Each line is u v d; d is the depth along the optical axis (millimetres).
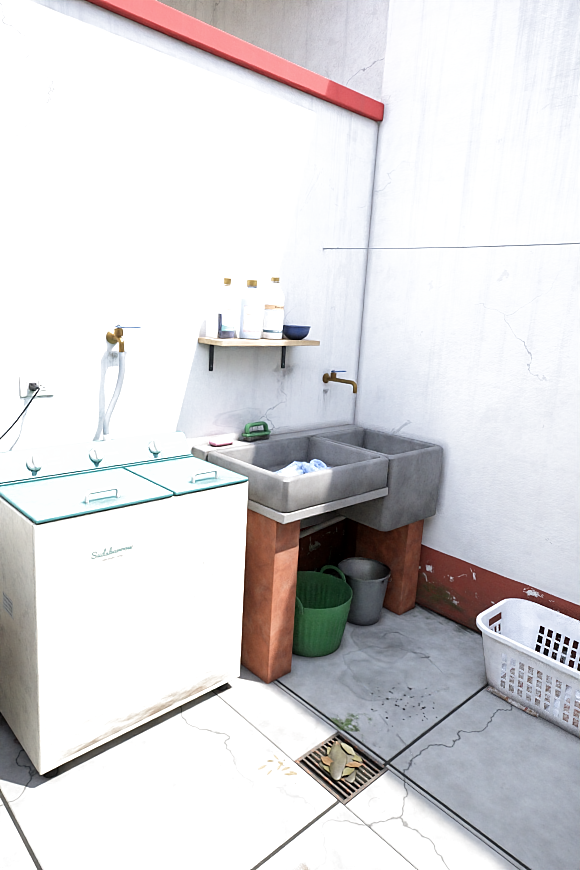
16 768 1853
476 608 2780
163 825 1678
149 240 2200
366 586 2712
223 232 2416
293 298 2748
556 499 2450
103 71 1978
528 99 2377
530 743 2083
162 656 1991
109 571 1788
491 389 2611
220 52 2226
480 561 2738
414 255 2833
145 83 2082
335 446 2683
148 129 2119
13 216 1872
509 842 1691
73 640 1750
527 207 2419
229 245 2448
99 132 2005
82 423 2157
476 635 2761
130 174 2105
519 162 2426
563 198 2315
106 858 1575
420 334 2852
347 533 3343
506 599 2551
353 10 3163
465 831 1716
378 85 3091
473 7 2509
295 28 3477
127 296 2182
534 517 2527
